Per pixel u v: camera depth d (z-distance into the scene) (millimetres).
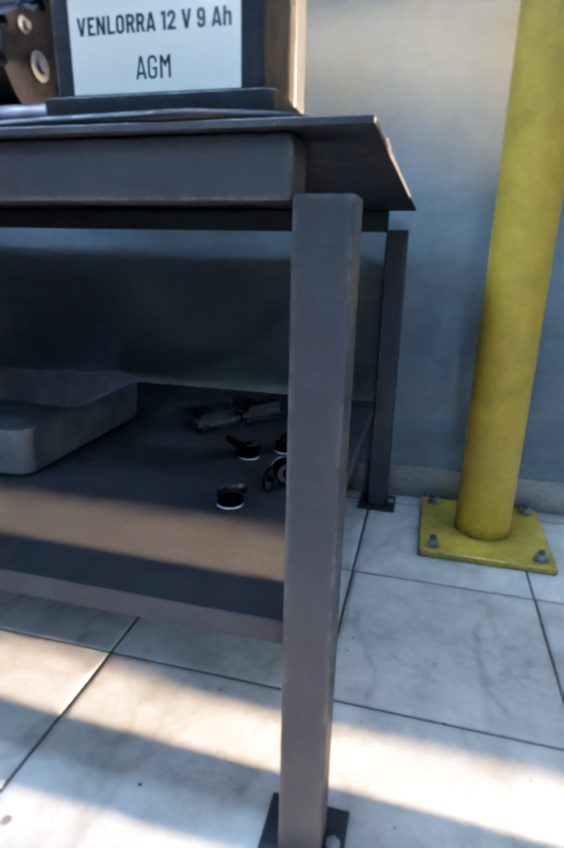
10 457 746
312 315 362
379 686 724
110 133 355
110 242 1286
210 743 637
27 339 1421
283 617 439
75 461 813
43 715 671
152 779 593
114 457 831
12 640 795
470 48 1001
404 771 608
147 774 599
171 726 659
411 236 1118
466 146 1048
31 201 393
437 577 966
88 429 875
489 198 1063
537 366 1129
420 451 1244
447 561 1016
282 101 357
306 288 358
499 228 921
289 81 404
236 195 352
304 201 343
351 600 899
